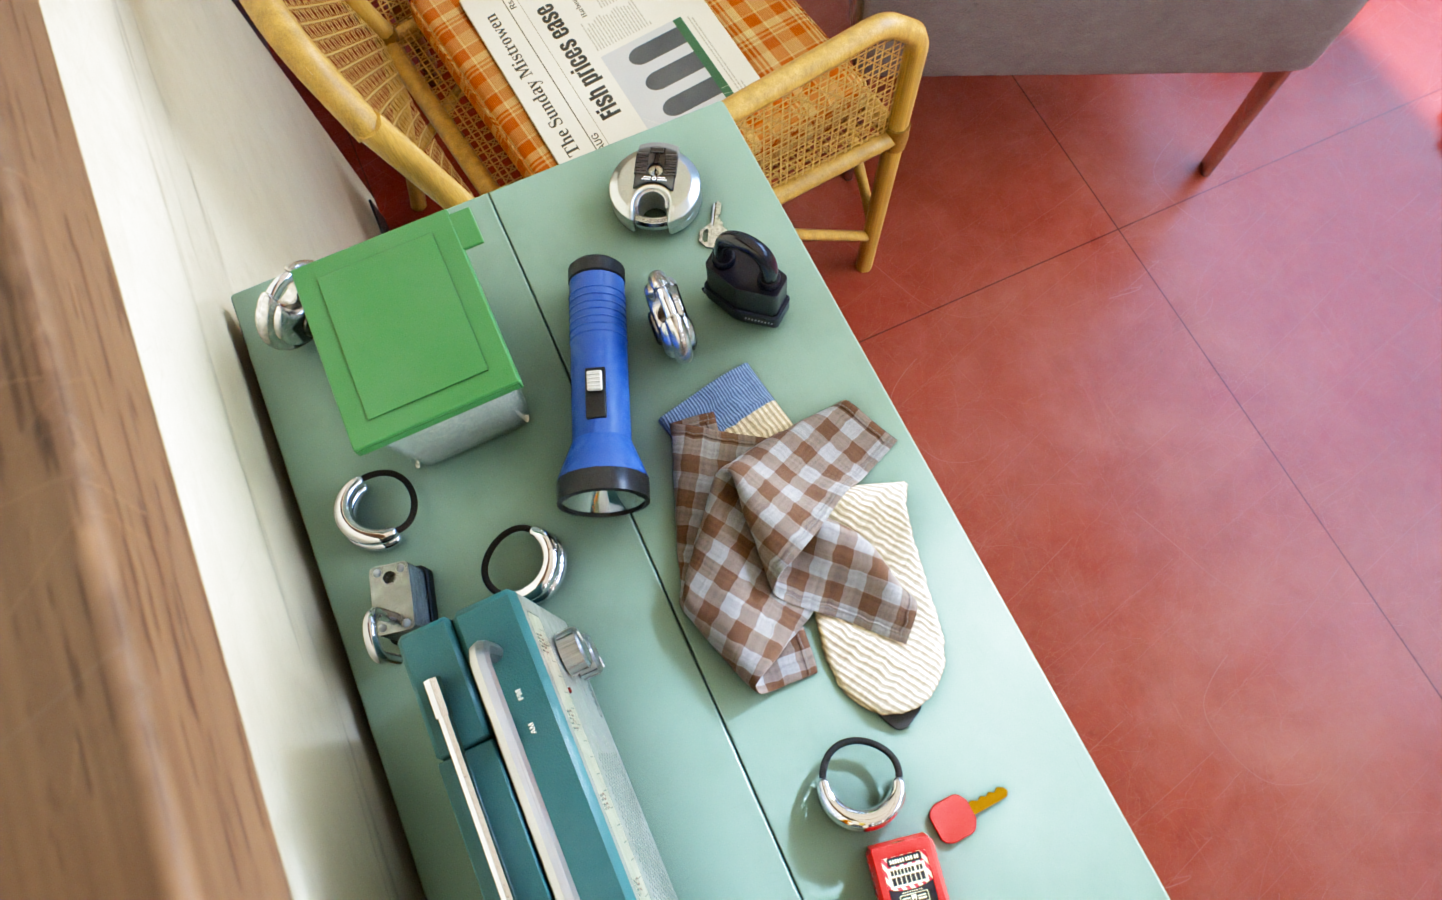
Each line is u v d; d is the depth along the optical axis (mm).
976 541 1479
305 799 500
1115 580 1456
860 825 552
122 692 100
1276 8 1259
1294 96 1731
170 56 858
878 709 588
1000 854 568
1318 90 1734
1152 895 560
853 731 592
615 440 605
